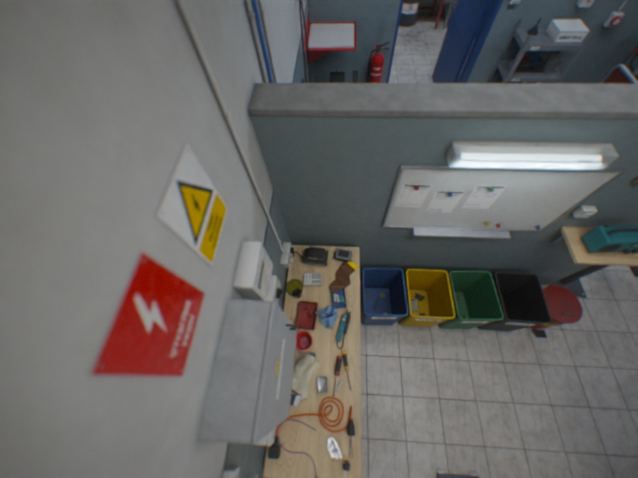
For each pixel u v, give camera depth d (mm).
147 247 525
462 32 3318
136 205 493
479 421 2188
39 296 337
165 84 564
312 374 1593
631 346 2418
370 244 2048
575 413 2194
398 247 2069
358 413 1496
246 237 1083
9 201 304
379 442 2141
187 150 644
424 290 2714
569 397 2248
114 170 443
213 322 815
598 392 2259
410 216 1652
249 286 951
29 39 318
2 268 299
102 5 413
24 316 321
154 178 539
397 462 2079
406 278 2255
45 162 339
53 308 354
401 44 4913
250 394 783
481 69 3187
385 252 2161
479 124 1064
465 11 3249
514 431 2150
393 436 2157
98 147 413
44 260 341
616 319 2532
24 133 316
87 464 409
